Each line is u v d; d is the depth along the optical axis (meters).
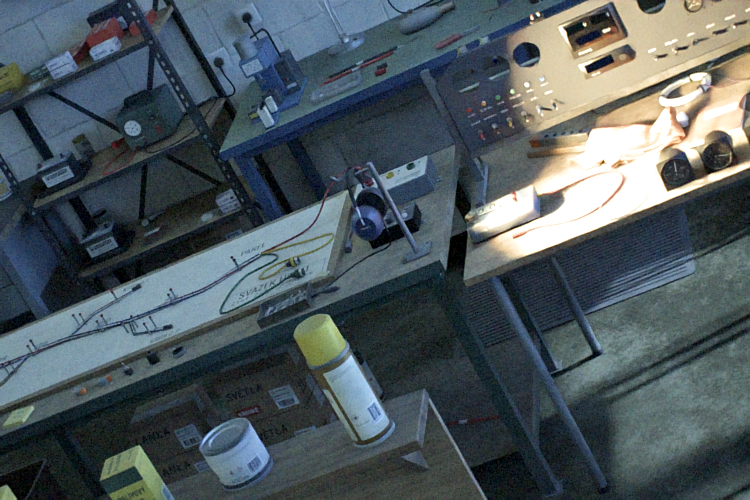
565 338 5.726
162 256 7.506
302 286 4.836
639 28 4.754
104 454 6.714
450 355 6.025
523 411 5.082
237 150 6.399
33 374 5.293
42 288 7.134
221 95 7.121
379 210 4.732
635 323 5.584
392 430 2.443
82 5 7.030
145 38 6.606
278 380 5.393
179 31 7.033
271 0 6.929
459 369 5.515
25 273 7.049
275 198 7.320
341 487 2.596
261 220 6.918
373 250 4.894
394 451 2.402
